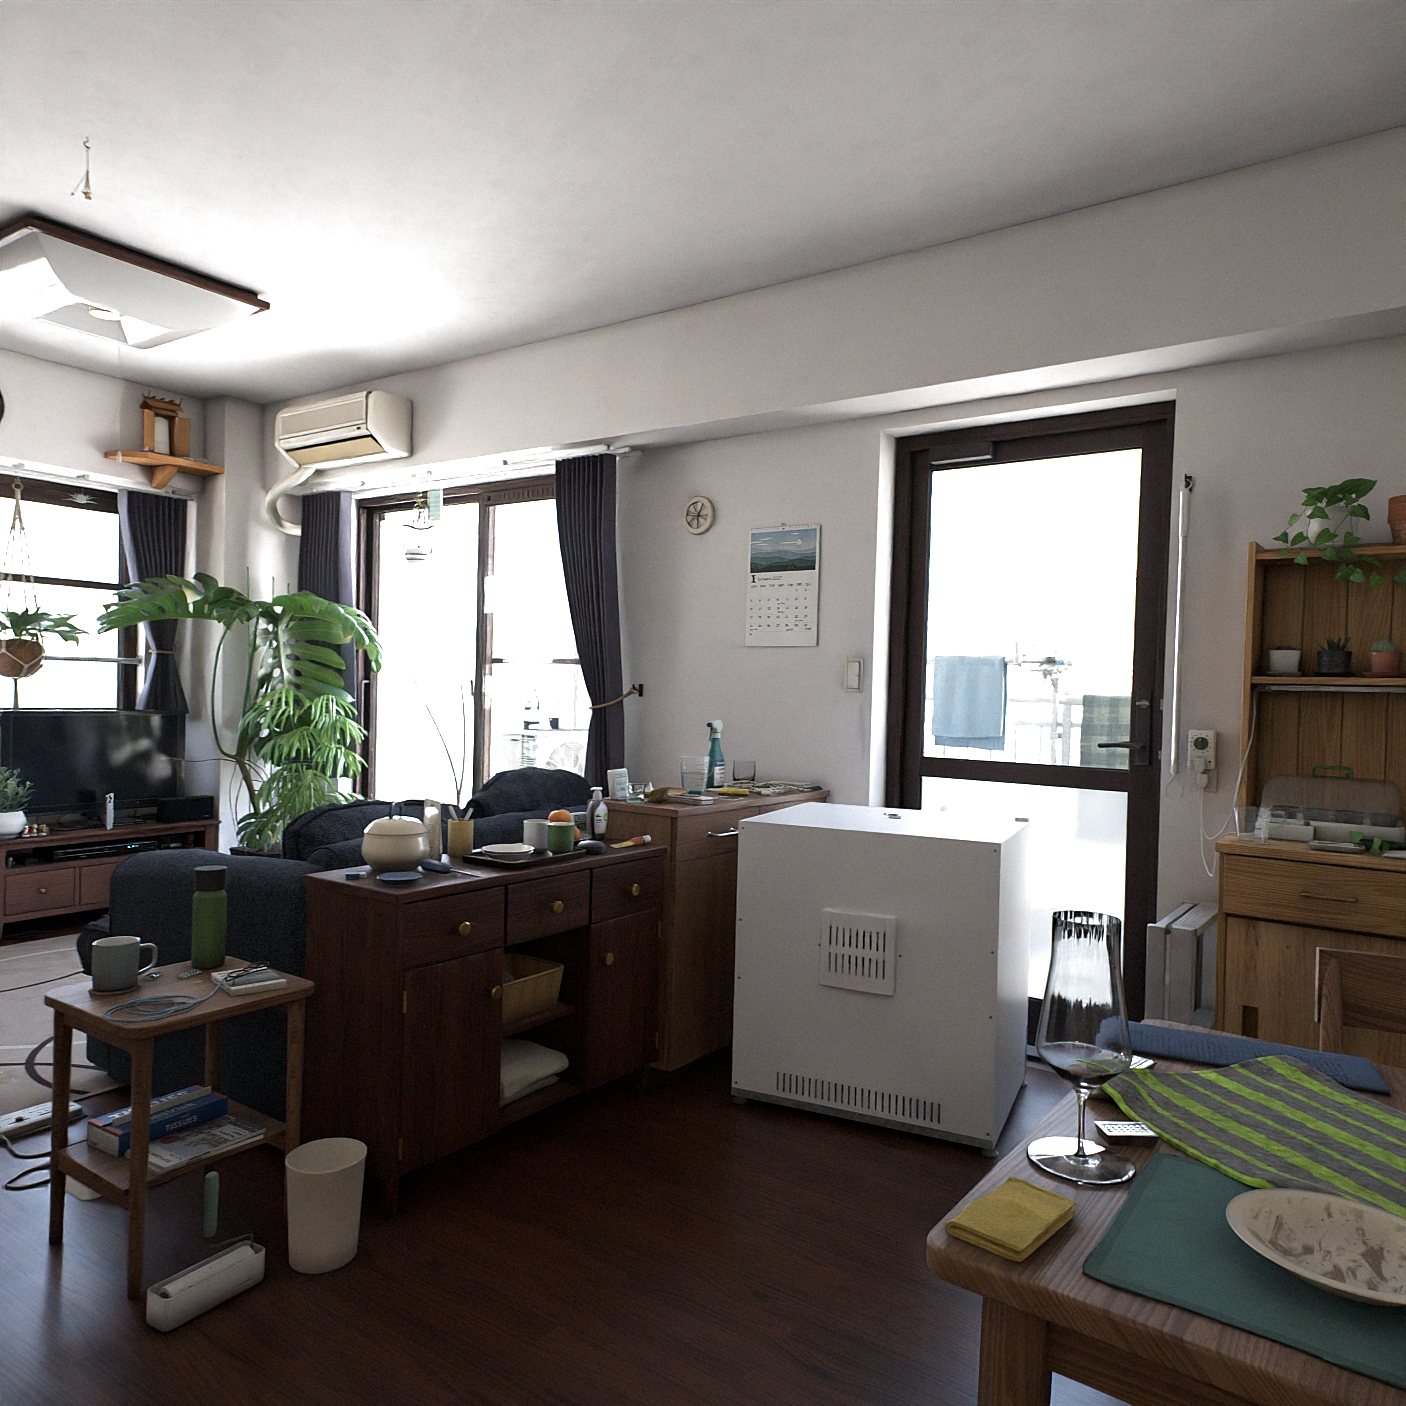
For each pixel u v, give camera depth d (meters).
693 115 2.502
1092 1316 0.752
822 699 3.664
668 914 2.938
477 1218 2.239
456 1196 2.331
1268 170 2.664
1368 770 2.712
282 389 4.969
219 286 3.609
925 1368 1.792
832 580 3.640
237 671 5.191
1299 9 2.100
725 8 2.117
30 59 2.392
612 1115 2.781
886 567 3.606
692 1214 2.276
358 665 5.329
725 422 3.676
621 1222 2.235
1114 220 2.876
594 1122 2.734
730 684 3.892
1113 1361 0.803
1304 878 2.459
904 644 3.631
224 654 5.134
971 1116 2.602
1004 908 2.644
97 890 4.681
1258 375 2.878
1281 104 2.422
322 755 4.799
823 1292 2.001
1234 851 2.539
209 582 4.972
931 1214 2.308
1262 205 2.671
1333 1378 0.687
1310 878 2.452
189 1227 2.189
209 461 5.186
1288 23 2.142
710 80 2.360
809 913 2.776
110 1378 1.730
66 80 2.467
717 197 2.906
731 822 3.143
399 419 4.536
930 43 2.213
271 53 2.322
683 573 4.020
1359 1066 1.237
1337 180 2.579
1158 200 2.812
